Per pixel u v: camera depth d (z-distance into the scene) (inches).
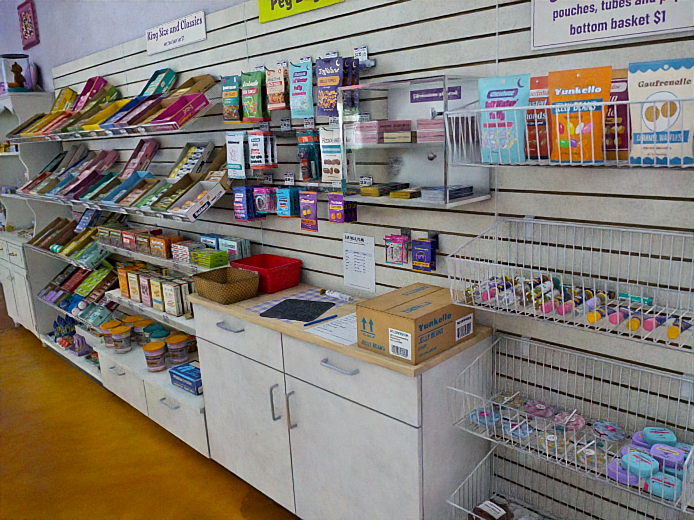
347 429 71.97
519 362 70.43
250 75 86.27
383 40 75.48
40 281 166.85
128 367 118.31
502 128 55.26
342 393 71.25
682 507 48.28
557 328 65.90
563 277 63.85
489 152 56.80
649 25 52.66
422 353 62.32
